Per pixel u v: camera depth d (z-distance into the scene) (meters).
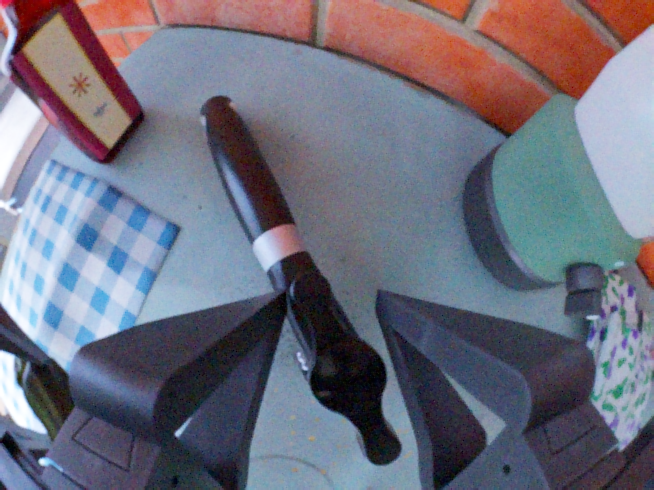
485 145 0.172
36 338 0.085
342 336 0.082
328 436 0.117
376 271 0.141
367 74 0.178
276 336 0.086
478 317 0.056
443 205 0.155
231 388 0.062
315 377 0.076
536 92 0.130
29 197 0.127
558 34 0.080
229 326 0.052
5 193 0.239
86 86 0.086
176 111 0.156
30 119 0.253
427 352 0.058
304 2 0.145
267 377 0.075
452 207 0.155
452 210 0.155
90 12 0.153
